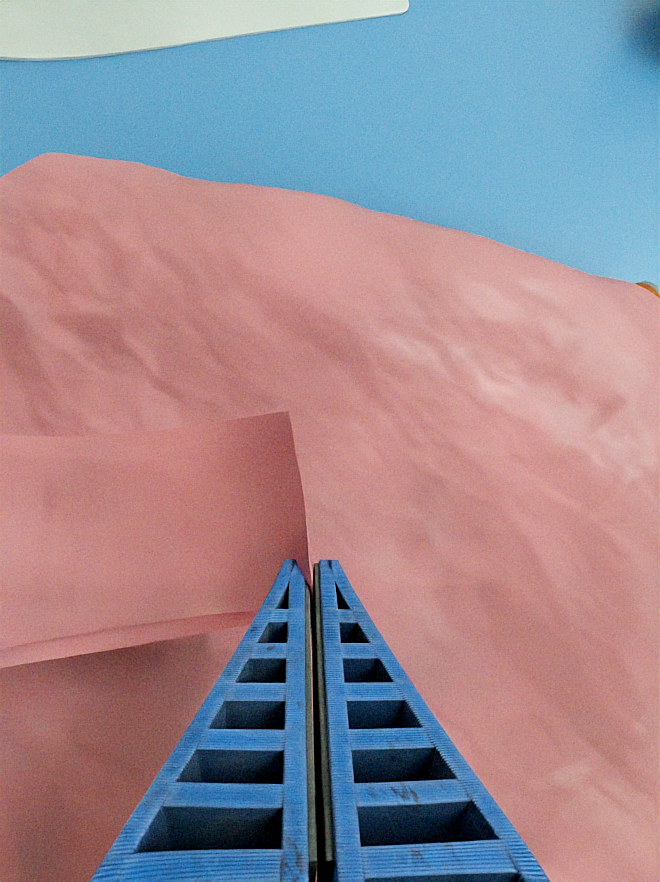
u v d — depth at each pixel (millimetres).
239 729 72
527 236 217
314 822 61
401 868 56
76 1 217
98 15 217
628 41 261
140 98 210
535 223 219
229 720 78
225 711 77
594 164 235
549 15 259
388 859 56
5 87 203
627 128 245
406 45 239
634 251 223
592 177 232
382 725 81
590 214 225
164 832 62
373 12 241
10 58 205
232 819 62
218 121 212
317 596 100
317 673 84
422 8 248
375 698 79
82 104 206
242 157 208
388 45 238
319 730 74
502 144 229
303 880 54
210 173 204
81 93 207
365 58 233
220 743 69
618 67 256
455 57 242
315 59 229
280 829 64
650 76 257
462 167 222
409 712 77
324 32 235
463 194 218
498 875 56
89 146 201
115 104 208
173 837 64
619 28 263
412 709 77
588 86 250
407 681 82
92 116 205
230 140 210
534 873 56
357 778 73
